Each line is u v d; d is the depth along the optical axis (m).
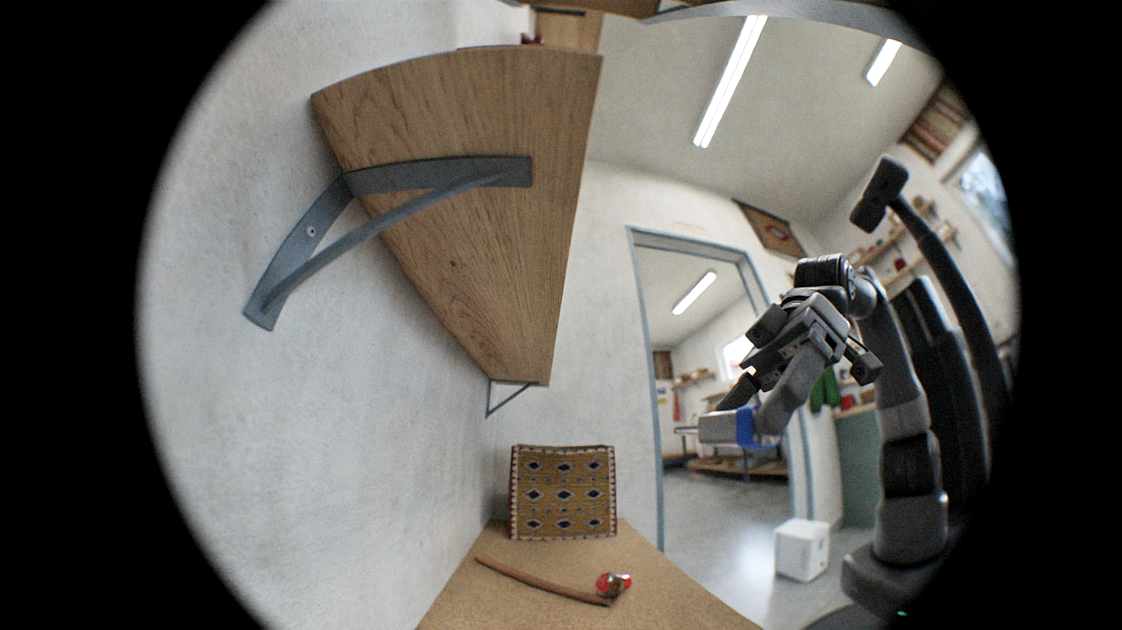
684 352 5.529
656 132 1.520
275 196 0.063
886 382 0.199
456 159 0.124
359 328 0.166
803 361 0.114
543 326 0.360
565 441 0.800
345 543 0.091
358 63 0.076
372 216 0.155
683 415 5.192
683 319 4.526
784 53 0.683
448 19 0.138
